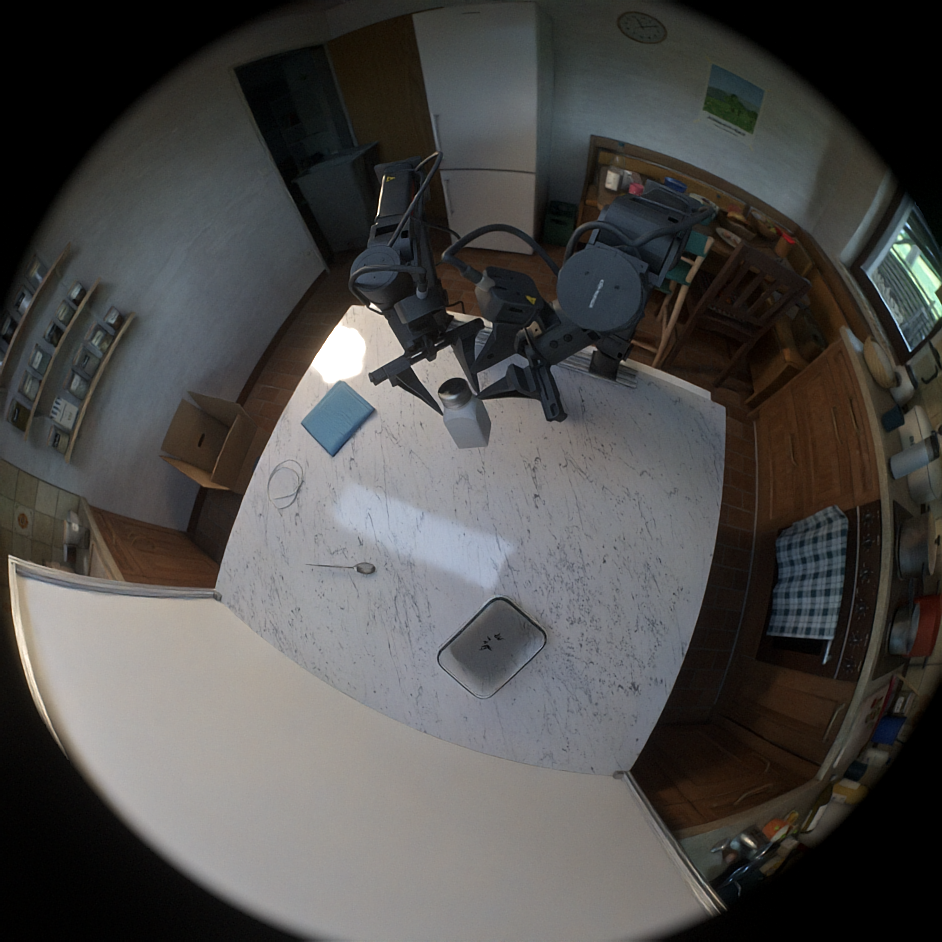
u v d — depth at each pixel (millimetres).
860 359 499
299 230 1505
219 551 1363
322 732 357
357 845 143
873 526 403
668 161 1110
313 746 309
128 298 607
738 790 303
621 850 169
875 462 438
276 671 465
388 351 775
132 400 834
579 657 524
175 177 455
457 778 359
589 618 547
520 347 299
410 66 725
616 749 441
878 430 416
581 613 552
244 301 1373
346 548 622
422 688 522
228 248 1069
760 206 1005
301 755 274
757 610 930
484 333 763
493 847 194
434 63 556
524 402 699
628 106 839
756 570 1093
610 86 730
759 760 413
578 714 482
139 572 607
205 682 292
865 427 497
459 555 605
